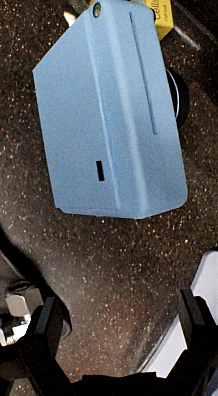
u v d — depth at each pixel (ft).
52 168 0.774
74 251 0.885
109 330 0.928
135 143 0.496
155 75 0.519
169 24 0.735
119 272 0.923
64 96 0.637
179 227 0.964
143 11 0.508
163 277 0.962
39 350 0.414
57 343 0.520
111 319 0.927
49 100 0.710
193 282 0.983
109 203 0.568
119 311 0.932
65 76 0.616
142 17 0.506
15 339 0.691
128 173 0.518
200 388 0.358
